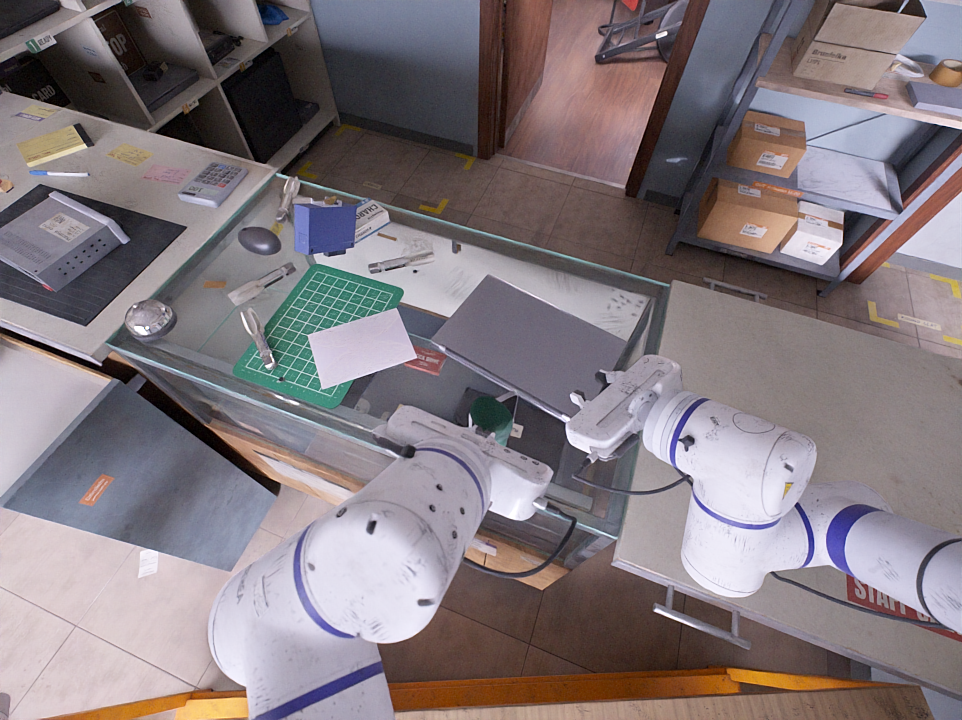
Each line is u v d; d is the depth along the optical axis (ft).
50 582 4.842
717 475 1.709
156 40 6.275
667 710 2.412
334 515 1.011
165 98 6.083
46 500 2.750
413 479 1.144
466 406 3.257
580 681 4.115
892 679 4.208
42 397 2.954
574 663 4.606
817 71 5.215
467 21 7.127
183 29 5.979
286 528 5.207
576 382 2.689
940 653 2.061
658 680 4.136
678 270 7.557
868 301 7.316
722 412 1.777
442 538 1.035
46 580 4.851
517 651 4.642
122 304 2.967
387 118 9.070
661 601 4.924
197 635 4.630
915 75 5.331
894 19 4.647
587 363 2.762
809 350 2.939
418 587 0.954
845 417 2.688
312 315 2.954
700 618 4.849
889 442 2.610
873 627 2.108
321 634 1.094
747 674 3.912
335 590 1.011
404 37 7.670
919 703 2.462
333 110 9.185
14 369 3.057
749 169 6.374
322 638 1.098
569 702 2.441
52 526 5.139
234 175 3.620
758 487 1.587
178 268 3.153
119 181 3.613
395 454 1.640
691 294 3.164
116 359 3.061
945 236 7.177
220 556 4.661
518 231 7.940
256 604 1.143
